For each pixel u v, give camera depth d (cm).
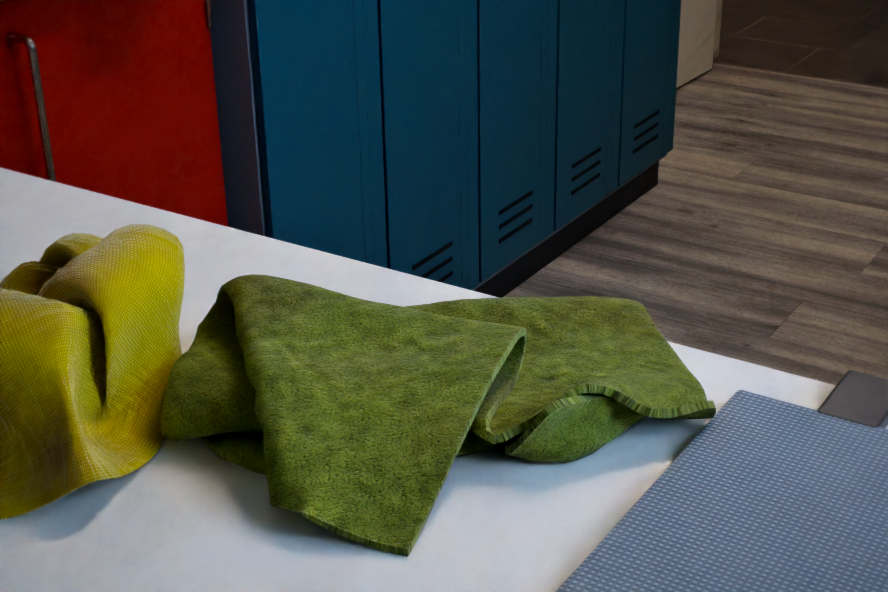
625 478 61.2
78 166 179.3
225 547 57.1
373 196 229.1
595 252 304.5
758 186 338.8
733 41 458.6
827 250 303.3
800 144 365.9
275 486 58.3
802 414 64.6
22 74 168.1
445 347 65.8
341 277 81.0
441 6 233.6
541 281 291.4
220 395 63.0
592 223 313.7
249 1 193.7
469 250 260.7
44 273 72.0
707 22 416.8
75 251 70.5
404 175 235.7
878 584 53.0
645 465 62.2
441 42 236.1
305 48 204.9
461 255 258.6
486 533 57.7
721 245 306.8
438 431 60.3
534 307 72.9
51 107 173.2
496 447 63.8
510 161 266.5
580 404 61.5
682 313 276.5
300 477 58.0
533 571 55.3
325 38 208.5
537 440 61.1
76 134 177.7
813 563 54.3
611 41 292.4
